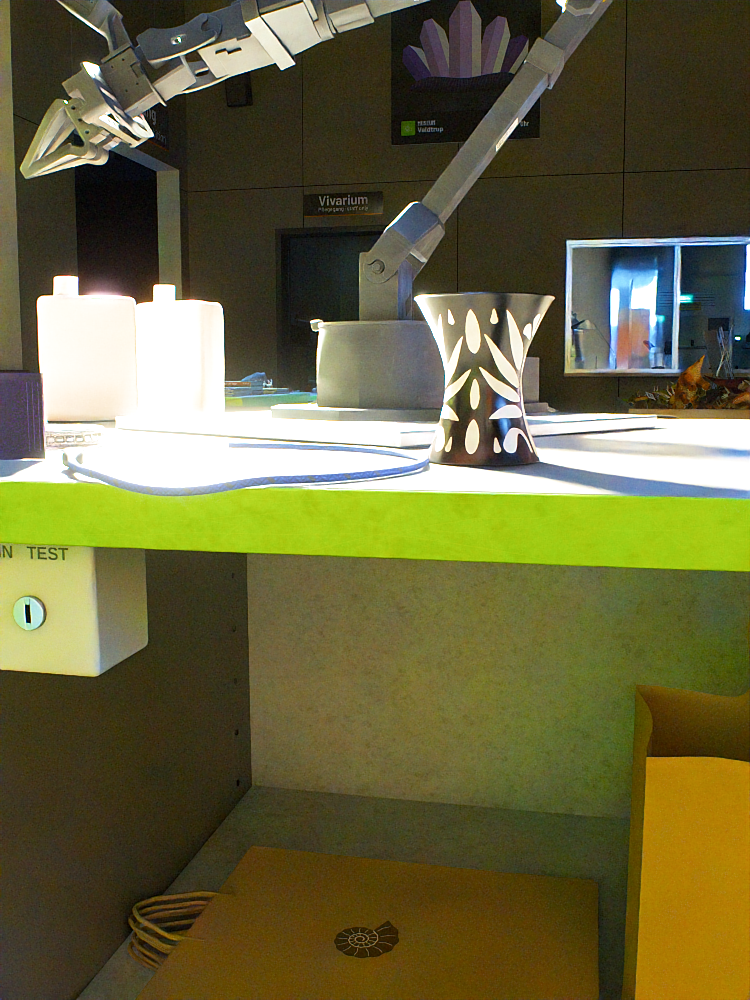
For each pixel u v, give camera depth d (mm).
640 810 692
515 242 7078
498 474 467
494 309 493
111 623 483
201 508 426
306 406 861
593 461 536
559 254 7022
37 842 727
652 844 589
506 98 800
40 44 5467
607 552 390
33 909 722
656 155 6792
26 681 709
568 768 1119
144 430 836
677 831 588
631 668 1089
